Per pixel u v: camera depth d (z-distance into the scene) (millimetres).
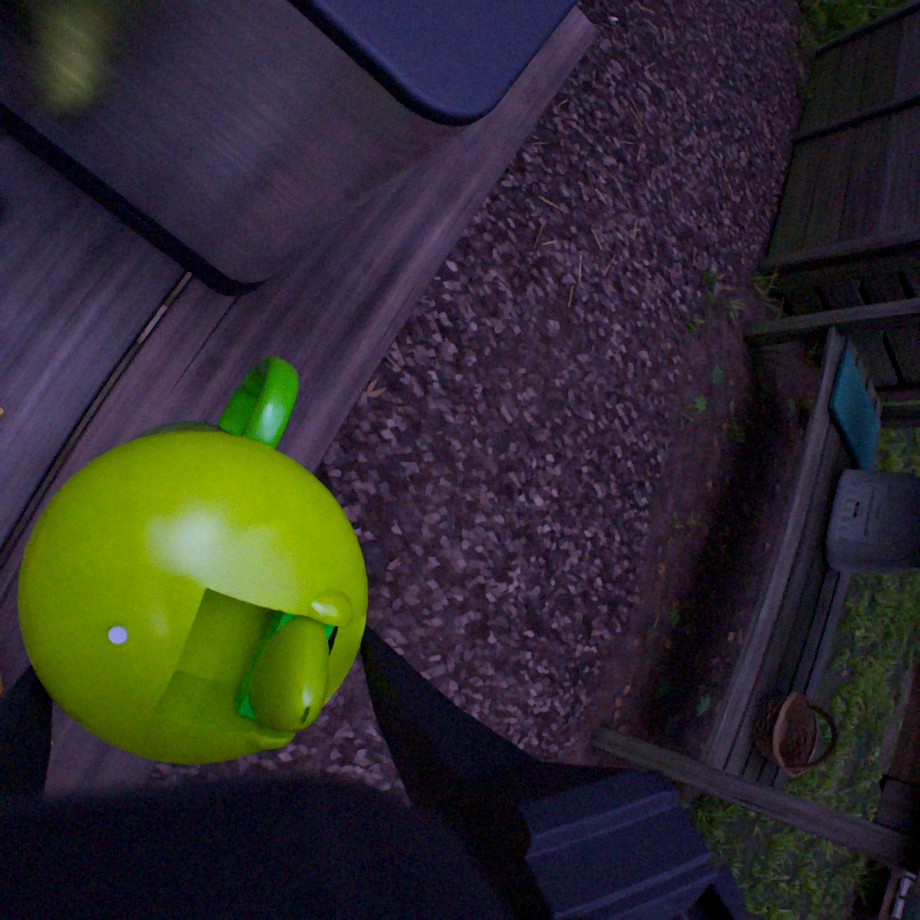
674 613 1740
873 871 3197
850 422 1703
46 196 253
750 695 1423
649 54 1730
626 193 1628
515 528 1388
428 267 384
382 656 141
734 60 2065
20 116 219
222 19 136
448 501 1283
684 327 1772
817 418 1611
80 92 188
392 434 1206
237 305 314
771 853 2213
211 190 217
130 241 279
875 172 1882
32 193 249
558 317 1467
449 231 394
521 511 1398
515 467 1387
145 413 287
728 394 1914
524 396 1403
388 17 133
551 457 1451
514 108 427
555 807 87
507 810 90
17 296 248
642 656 1661
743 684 1382
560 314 1471
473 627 1321
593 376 1534
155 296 289
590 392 1530
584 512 1515
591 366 1533
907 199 1713
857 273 1818
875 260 1734
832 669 2462
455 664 1293
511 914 92
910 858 893
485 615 1340
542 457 1435
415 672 136
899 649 3106
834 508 1638
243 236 239
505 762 110
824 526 1644
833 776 2576
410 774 131
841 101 2241
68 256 262
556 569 1461
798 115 2387
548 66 449
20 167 245
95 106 193
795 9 2492
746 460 1981
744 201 2028
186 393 299
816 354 2344
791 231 2059
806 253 1902
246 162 192
